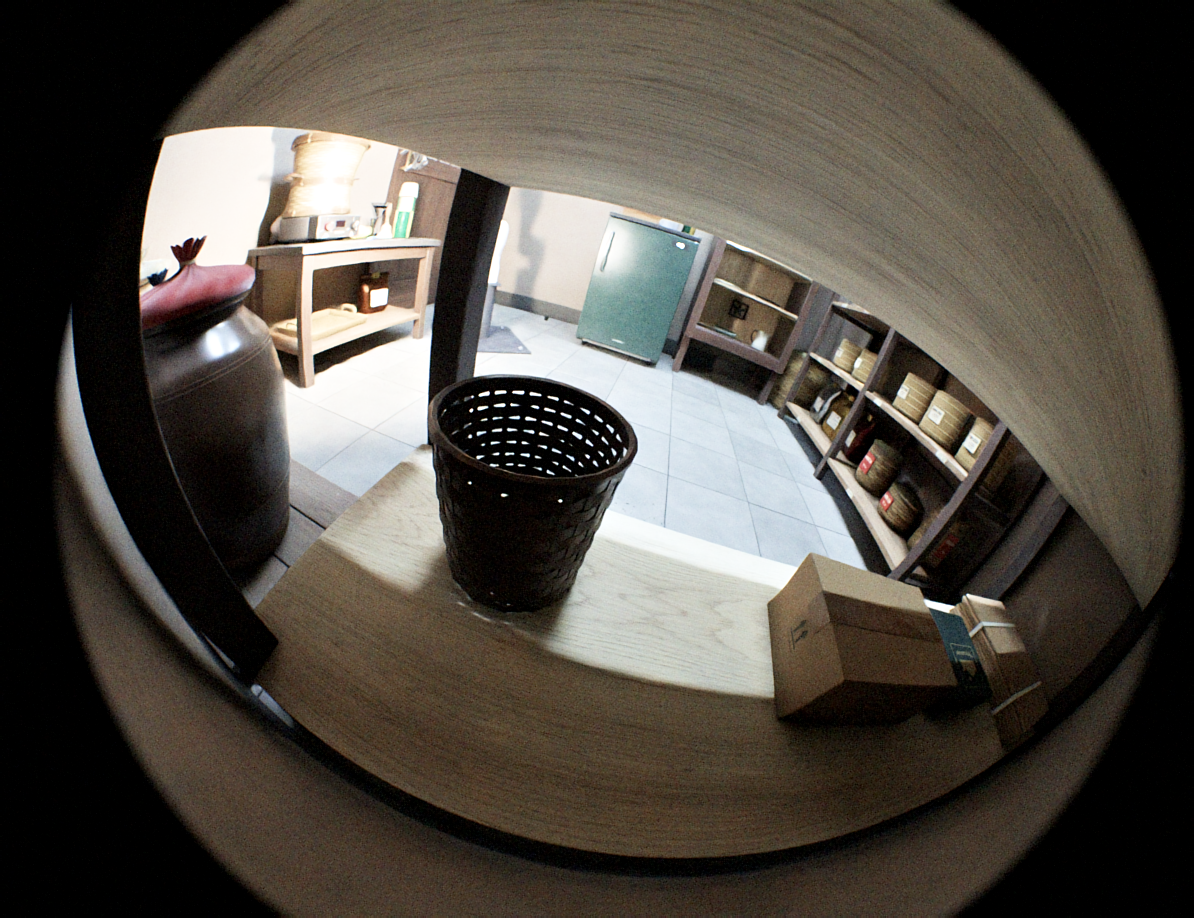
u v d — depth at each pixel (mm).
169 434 155
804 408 2202
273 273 813
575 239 2263
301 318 769
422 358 1357
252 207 525
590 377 1688
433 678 266
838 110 51
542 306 2565
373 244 923
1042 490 531
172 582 84
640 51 54
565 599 400
